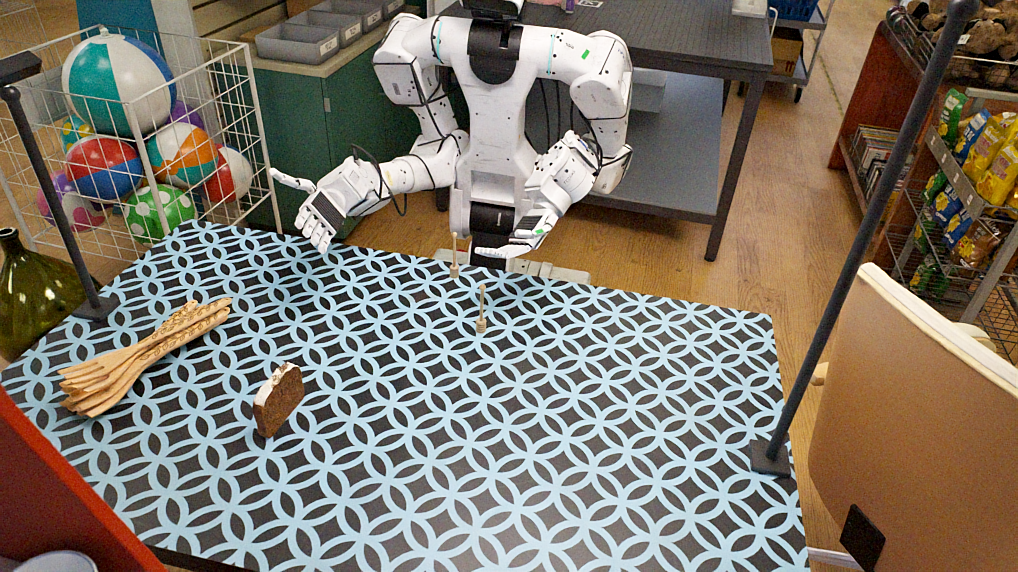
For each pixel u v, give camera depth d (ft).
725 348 4.256
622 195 9.341
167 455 3.386
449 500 3.252
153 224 6.906
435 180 5.280
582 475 3.409
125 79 6.625
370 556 2.997
